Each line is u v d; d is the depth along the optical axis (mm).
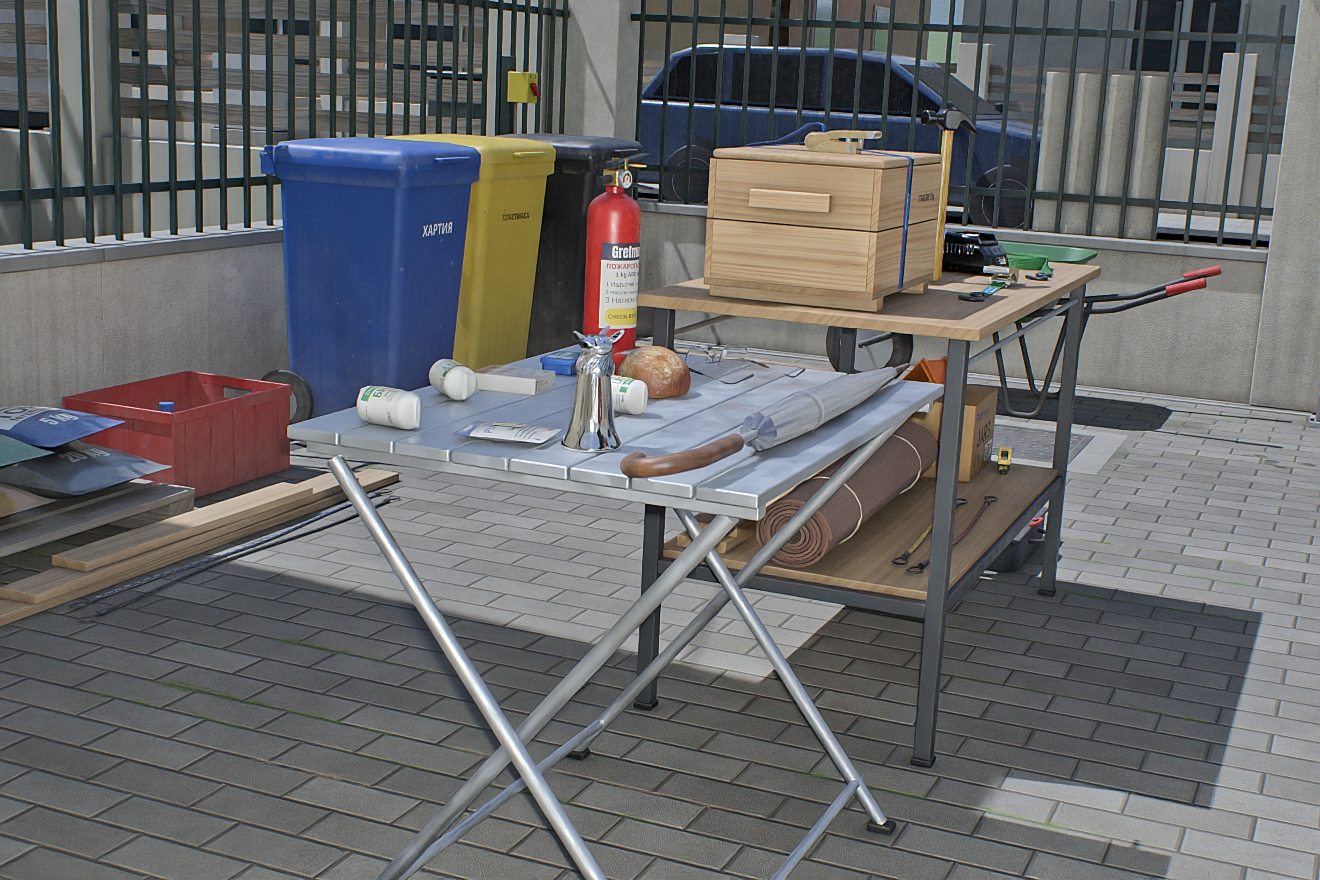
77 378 4619
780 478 1830
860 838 2557
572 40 7263
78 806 2536
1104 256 6566
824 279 2765
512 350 5790
